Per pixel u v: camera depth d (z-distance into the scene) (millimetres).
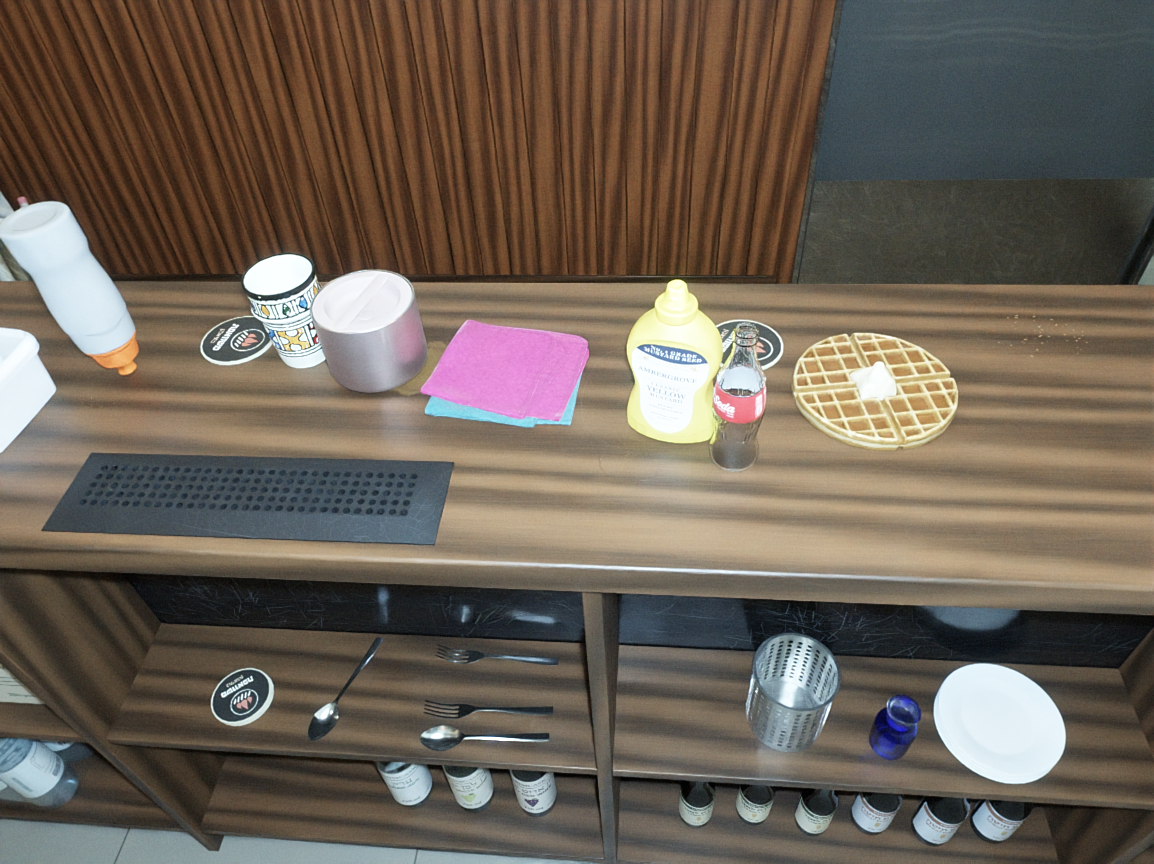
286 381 1019
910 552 796
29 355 971
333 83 2342
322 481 889
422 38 2231
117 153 2562
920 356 963
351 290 996
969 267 2642
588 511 853
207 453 942
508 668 1352
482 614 1341
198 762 1579
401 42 2244
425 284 1140
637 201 2528
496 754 1256
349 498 868
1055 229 2521
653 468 888
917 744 1229
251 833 1577
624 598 1272
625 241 2634
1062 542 794
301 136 2469
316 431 956
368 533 843
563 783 1607
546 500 866
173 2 2219
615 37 2187
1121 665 1283
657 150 2404
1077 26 2112
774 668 1325
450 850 1547
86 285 935
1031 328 1006
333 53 2281
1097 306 1027
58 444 966
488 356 1011
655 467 888
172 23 2259
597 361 1011
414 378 1009
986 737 1200
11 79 2417
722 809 1557
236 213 2683
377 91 2349
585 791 1594
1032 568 776
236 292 1153
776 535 819
